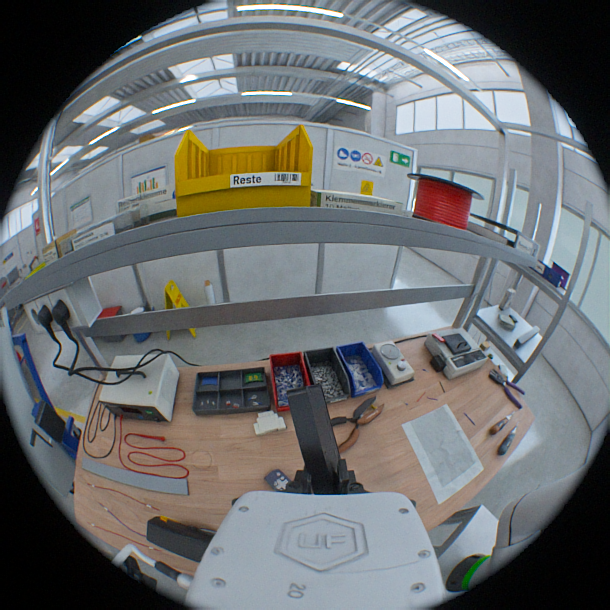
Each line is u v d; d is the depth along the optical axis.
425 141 3.570
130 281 1.717
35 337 1.121
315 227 0.204
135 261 0.164
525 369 0.560
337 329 2.259
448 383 0.634
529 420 0.397
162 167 1.228
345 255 2.297
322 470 0.125
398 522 0.051
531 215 1.483
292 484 0.112
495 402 0.523
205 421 0.489
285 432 0.498
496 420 0.457
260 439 0.472
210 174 0.319
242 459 0.415
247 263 2.060
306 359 0.635
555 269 0.512
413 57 0.179
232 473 0.376
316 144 1.523
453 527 0.512
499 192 0.504
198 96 4.342
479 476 0.309
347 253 2.289
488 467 0.321
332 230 0.210
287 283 2.317
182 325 0.515
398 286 3.247
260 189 0.190
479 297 0.870
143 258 0.166
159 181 1.296
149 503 0.222
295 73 3.280
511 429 0.402
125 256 0.156
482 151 2.184
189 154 0.168
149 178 1.234
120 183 1.108
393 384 0.632
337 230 0.212
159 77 1.732
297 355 0.663
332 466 0.144
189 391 0.563
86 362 1.327
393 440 0.475
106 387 0.378
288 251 2.106
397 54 0.186
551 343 1.594
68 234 0.152
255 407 0.529
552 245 1.385
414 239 0.241
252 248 1.985
